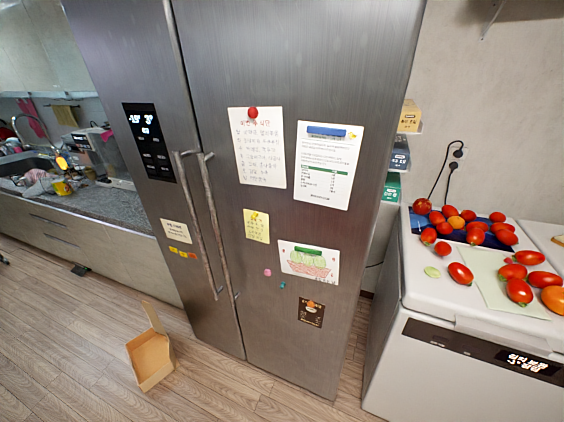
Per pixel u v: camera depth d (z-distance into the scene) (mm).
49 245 2039
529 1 788
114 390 1300
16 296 1889
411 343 788
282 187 634
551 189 1016
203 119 624
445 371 792
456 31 890
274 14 442
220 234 766
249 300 995
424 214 1028
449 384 816
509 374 692
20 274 2103
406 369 867
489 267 761
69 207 1436
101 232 1483
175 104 635
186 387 1302
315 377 1112
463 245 862
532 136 954
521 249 834
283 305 915
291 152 572
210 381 1324
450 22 884
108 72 671
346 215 600
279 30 452
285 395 1256
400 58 402
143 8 536
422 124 569
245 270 897
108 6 568
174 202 857
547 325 590
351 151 514
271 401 1235
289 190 631
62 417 1204
